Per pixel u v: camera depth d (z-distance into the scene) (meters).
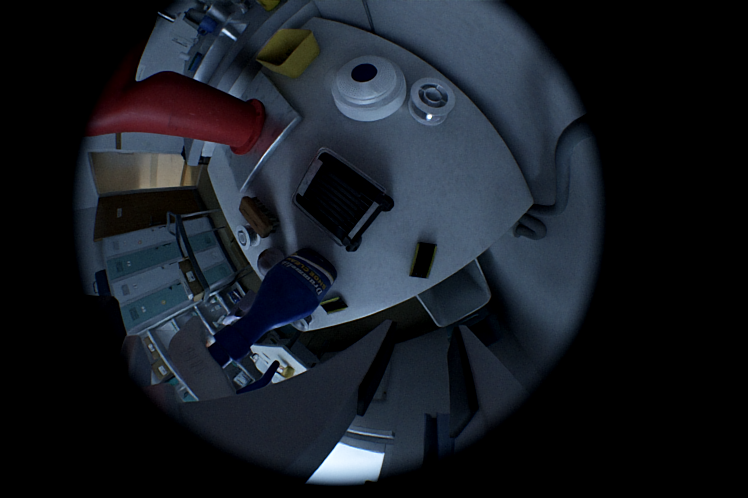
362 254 0.203
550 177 0.071
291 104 0.204
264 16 0.131
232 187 0.294
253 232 0.268
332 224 0.192
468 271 0.589
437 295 0.684
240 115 0.177
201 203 2.059
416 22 0.088
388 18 0.108
